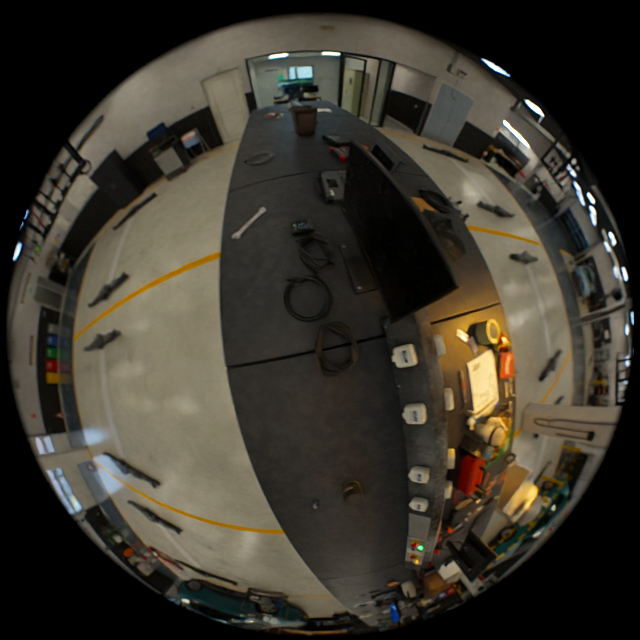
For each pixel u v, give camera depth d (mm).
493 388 570
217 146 2594
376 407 581
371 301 657
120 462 1050
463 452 505
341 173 778
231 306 655
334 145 902
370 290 654
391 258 430
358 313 648
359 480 518
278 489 508
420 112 1993
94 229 2137
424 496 426
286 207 755
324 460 540
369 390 593
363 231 541
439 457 435
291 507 486
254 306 654
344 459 540
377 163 300
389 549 382
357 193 468
